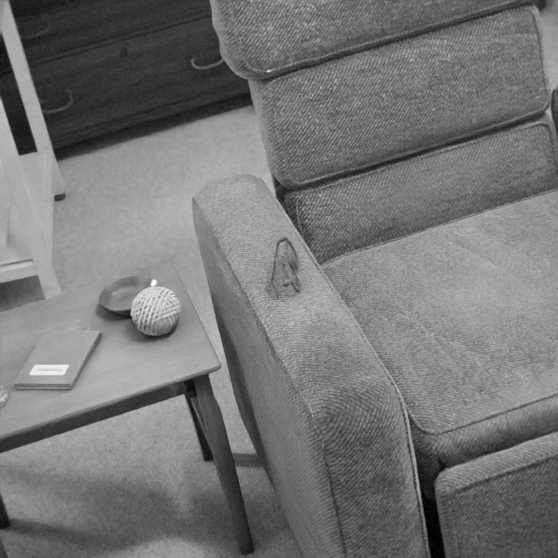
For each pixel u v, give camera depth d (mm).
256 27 2346
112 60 3858
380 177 2513
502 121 2536
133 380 2313
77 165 3993
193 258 3456
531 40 2495
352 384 1930
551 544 2082
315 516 2090
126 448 2875
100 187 3856
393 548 2026
